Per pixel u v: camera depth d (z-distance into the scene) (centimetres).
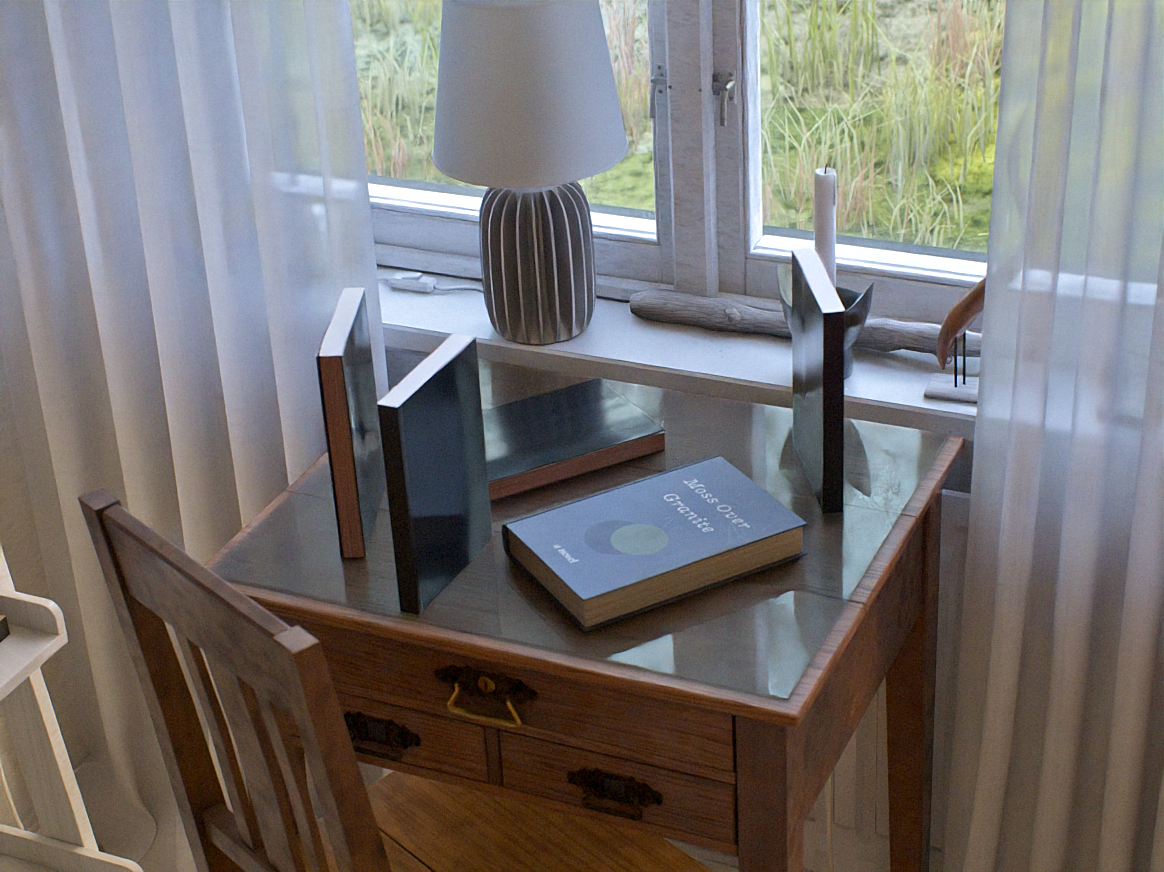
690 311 236.3
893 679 227.0
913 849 237.4
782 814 185.3
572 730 191.0
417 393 184.9
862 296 218.4
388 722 200.0
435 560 193.3
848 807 246.1
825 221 217.1
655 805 191.0
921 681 225.6
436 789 219.8
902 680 226.6
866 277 232.4
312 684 162.2
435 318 243.1
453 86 221.0
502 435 216.0
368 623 192.6
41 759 244.0
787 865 188.0
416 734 199.5
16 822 271.2
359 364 199.8
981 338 223.2
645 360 231.2
